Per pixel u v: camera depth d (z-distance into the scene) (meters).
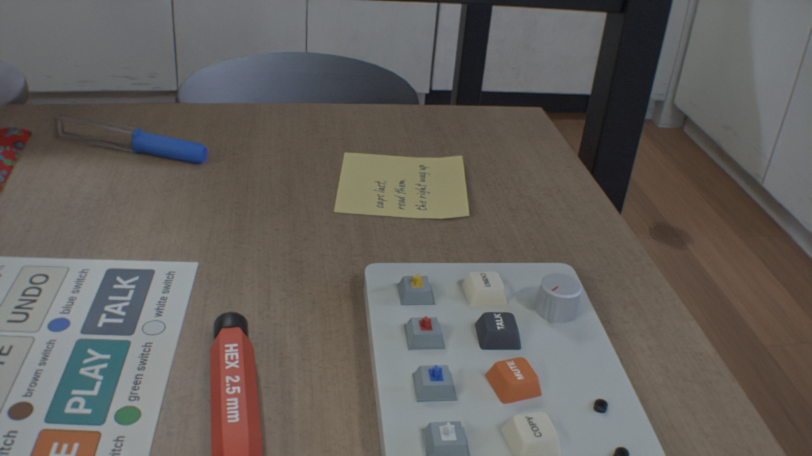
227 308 0.340
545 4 0.575
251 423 0.265
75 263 0.357
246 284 0.356
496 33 2.346
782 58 1.931
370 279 0.347
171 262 0.365
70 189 0.418
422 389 0.282
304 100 0.906
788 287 1.800
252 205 0.418
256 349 0.318
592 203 0.452
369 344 0.327
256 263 0.371
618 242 0.416
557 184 0.469
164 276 0.355
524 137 0.526
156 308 0.334
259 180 0.443
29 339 0.308
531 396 0.288
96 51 2.176
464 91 1.161
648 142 2.485
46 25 2.108
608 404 0.288
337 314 0.343
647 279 0.386
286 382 0.303
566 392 0.293
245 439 0.255
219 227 0.396
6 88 0.881
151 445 0.268
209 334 0.323
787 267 1.880
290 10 2.203
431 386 0.282
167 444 0.269
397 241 0.399
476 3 0.567
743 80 2.120
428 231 0.410
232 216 0.407
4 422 0.268
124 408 0.281
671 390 0.315
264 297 0.349
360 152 0.485
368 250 0.389
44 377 0.290
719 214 2.095
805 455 1.317
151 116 0.509
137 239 0.381
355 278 0.367
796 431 1.371
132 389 0.290
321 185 0.444
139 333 0.319
